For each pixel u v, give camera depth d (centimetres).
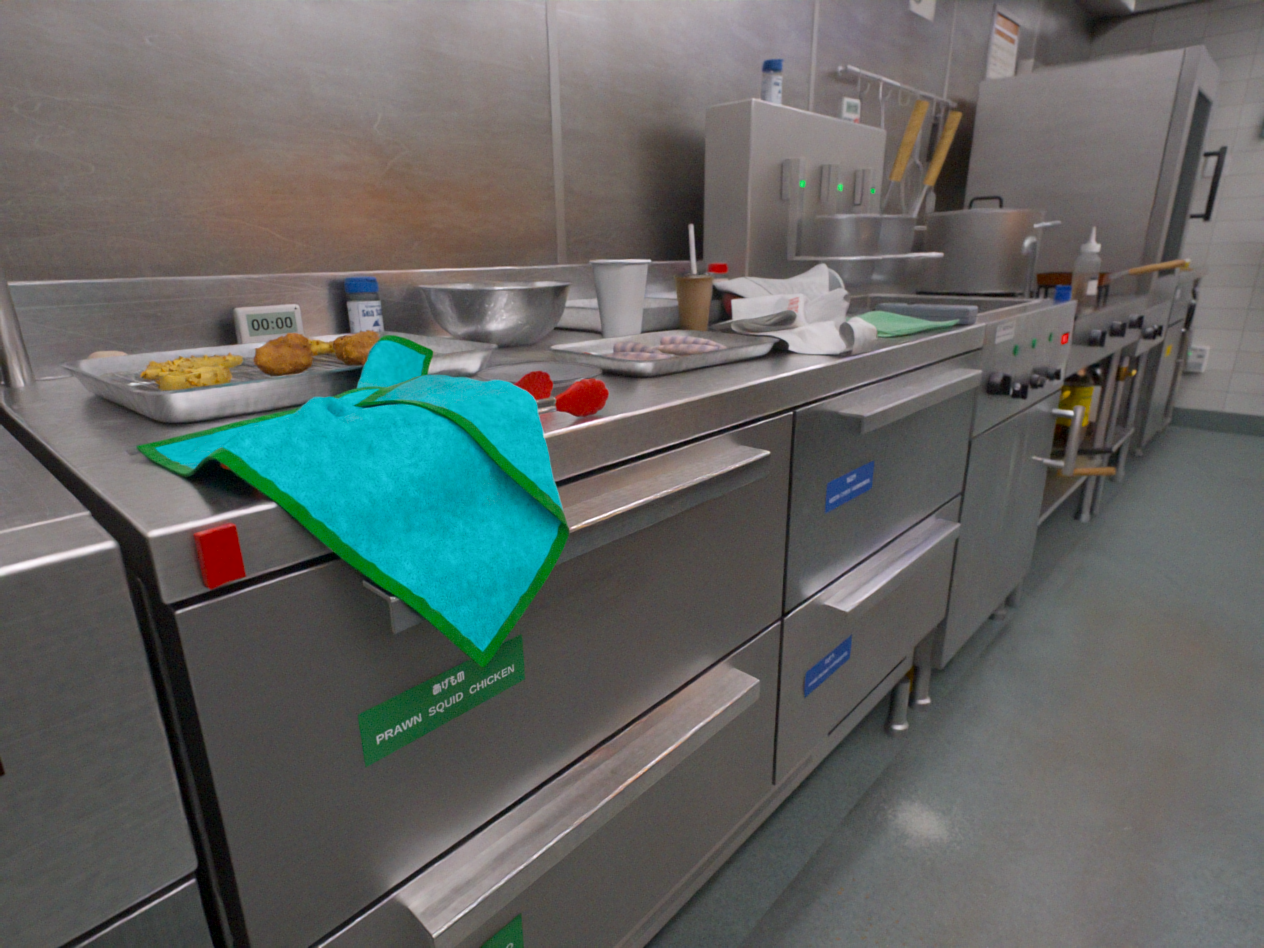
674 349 83.5
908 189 240.6
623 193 145.1
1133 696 151.3
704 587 70.6
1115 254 229.1
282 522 38.5
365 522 40.6
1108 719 144.1
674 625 68.0
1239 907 103.9
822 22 184.5
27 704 31.8
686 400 62.5
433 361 69.1
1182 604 189.1
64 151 81.2
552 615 55.3
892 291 219.9
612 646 61.6
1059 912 103.1
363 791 45.8
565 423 53.9
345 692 43.3
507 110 121.6
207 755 38.1
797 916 102.7
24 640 31.3
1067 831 117.0
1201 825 118.2
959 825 118.3
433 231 116.0
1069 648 169.2
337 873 45.6
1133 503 261.7
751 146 139.9
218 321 85.9
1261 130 323.3
